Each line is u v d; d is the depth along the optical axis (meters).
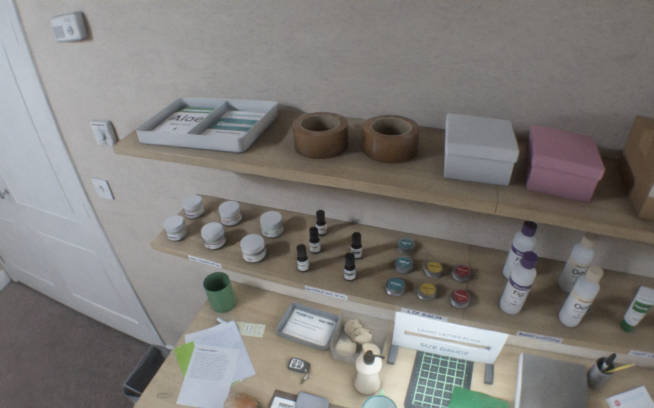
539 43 0.628
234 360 1.151
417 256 0.935
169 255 1.478
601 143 0.687
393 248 0.961
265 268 0.932
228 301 1.282
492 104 0.732
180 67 0.933
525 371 1.009
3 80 1.232
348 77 0.808
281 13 0.767
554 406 0.912
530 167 0.618
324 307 1.302
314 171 0.695
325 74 0.821
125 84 1.028
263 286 1.373
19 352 2.128
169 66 0.941
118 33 0.927
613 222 0.543
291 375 1.108
